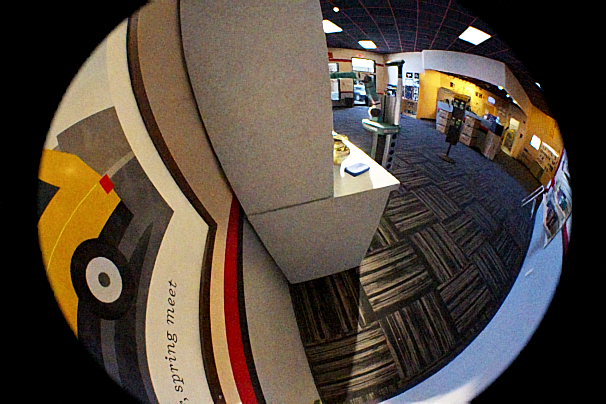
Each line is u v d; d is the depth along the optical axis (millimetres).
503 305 365
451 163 2313
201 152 298
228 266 307
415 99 4919
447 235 1240
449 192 1709
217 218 326
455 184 1822
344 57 5313
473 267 888
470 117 2533
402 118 5256
